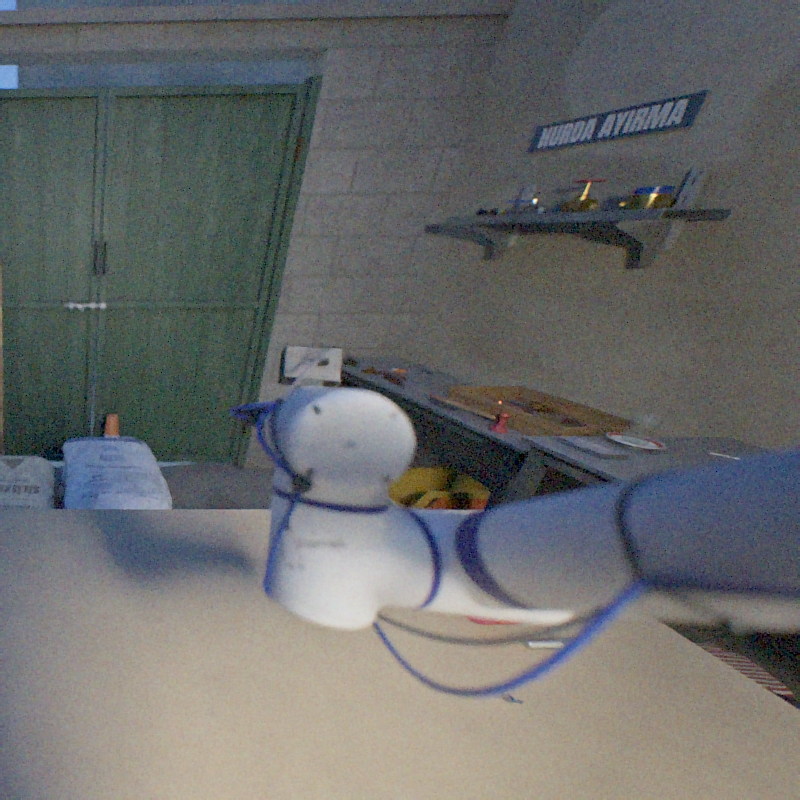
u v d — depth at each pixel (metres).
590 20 1.593
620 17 1.510
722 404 1.280
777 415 1.184
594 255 1.580
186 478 2.664
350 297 2.348
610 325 1.535
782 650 1.175
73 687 0.733
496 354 1.925
